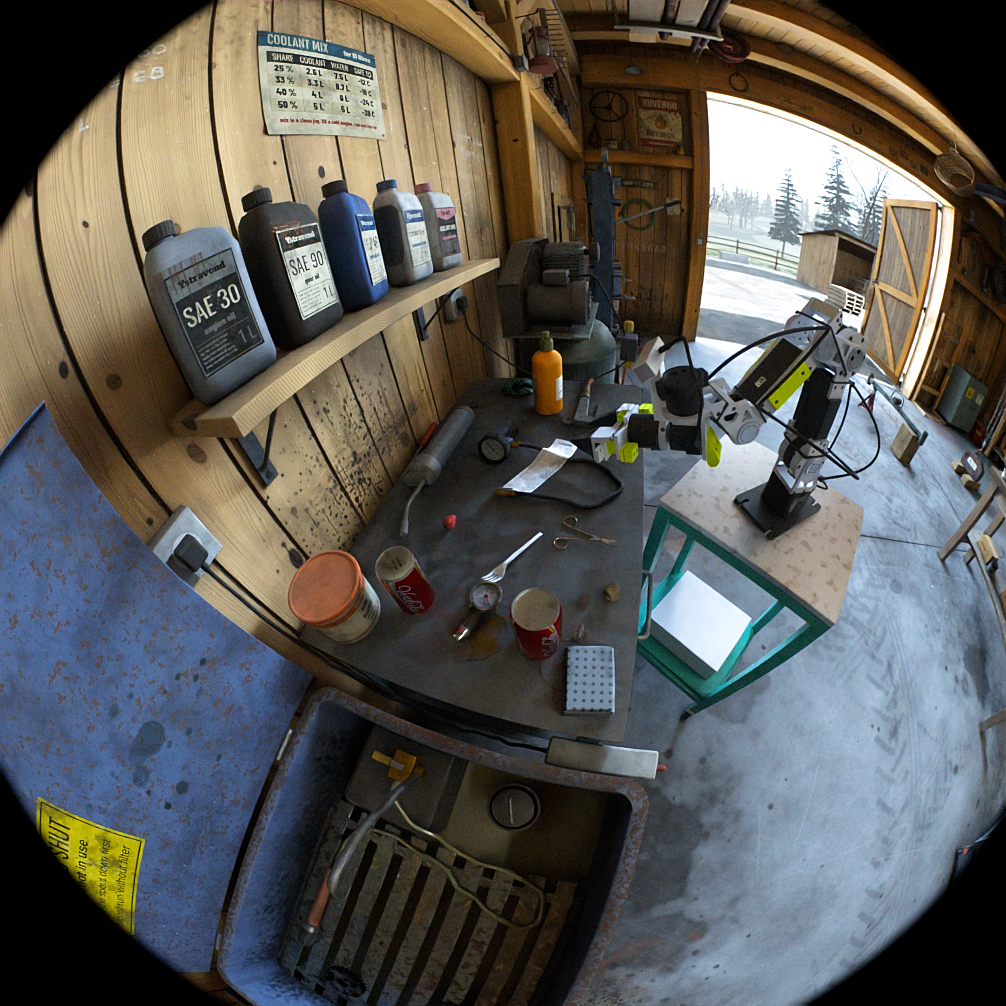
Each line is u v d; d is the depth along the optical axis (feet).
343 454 2.101
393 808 1.247
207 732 0.840
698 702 3.024
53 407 0.381
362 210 1.169
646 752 1.265
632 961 1.169
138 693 0.591
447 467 2.661
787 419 7.624
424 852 1.194
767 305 17.674
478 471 2.588
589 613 1.702
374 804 1.255
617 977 1.002
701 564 4.970
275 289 0.909
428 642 1.662
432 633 1.698
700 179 7.158
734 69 3.349
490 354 4.379
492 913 0.900
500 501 2.341
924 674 2.446
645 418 1.644
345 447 2.110
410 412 2.817
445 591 1.878
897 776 1.620
